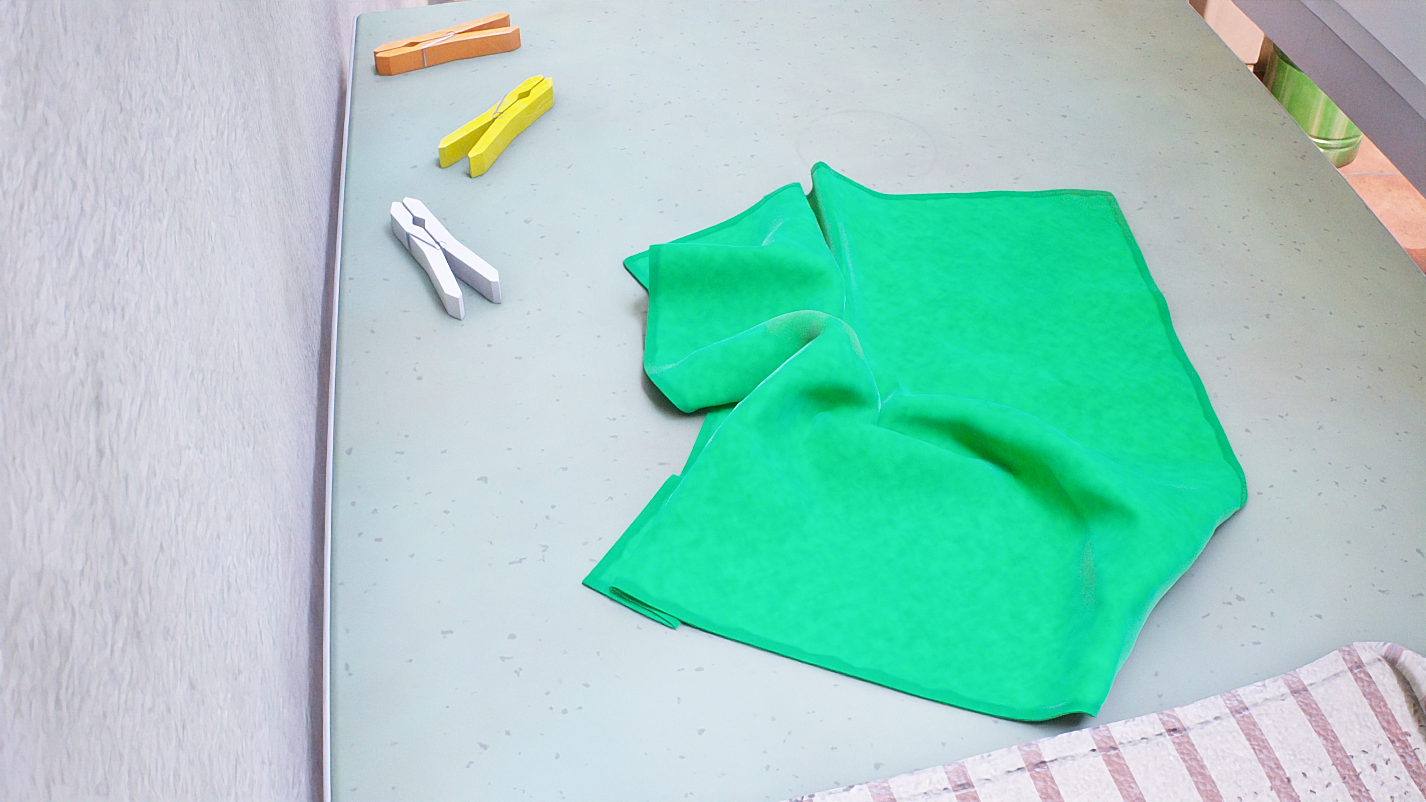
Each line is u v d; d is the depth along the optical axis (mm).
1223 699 384
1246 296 531
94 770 216
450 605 417
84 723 216
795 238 512
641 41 671
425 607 417
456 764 376
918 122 618
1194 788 363
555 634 410
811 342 452
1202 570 429
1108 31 689
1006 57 664
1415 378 496
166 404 300
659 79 644
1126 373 491
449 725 386
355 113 623
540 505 448
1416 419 480
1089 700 377
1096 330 511
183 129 341
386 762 376
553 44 669
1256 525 442
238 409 378
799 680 399
